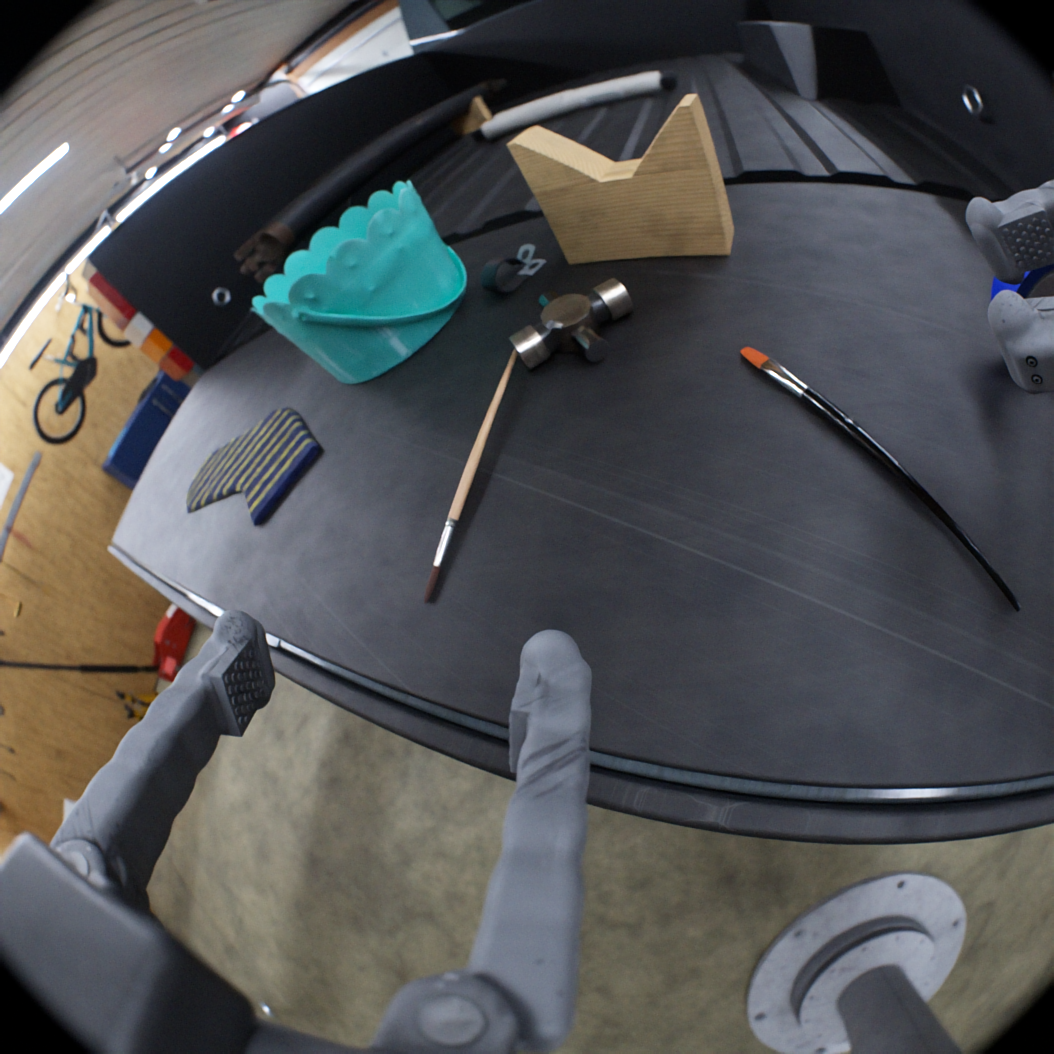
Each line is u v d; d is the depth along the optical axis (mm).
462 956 809
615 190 263
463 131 1183
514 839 74
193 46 1127
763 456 197
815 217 264
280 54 2649
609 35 1104
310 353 366
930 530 145
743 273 262
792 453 191
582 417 256
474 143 989
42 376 1240
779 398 207
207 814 1384
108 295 627
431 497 277
